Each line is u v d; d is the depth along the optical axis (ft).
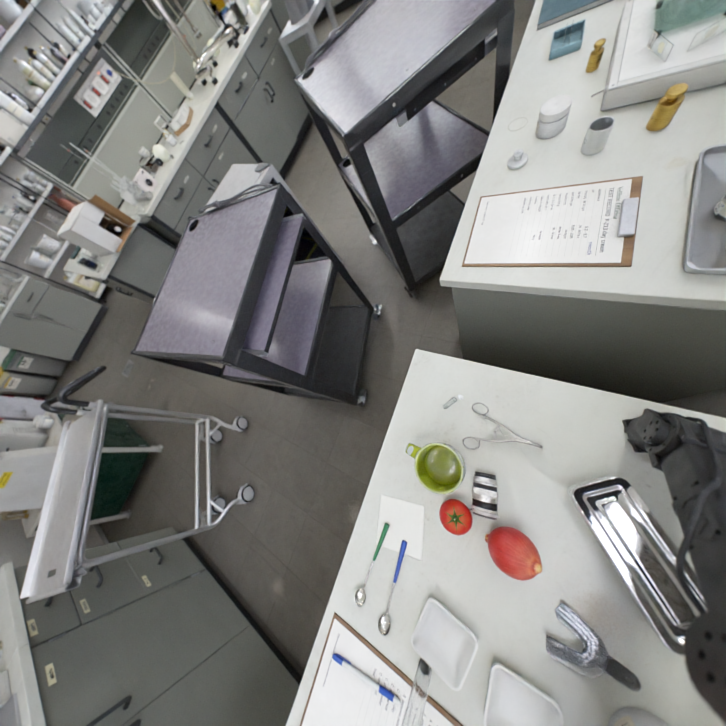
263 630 4.783
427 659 1.397
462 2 2.417
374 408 5.189
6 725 2.706
